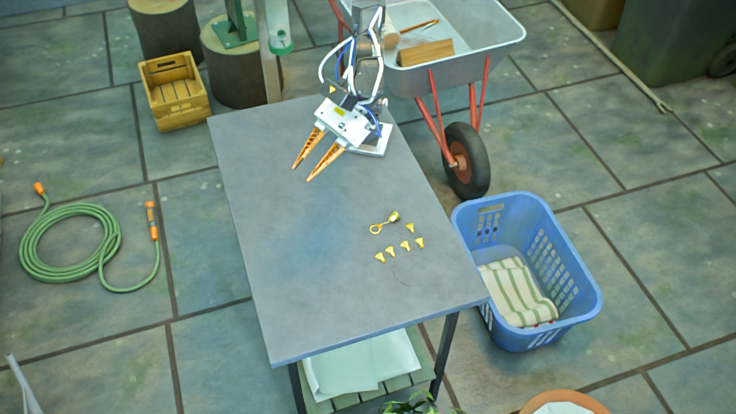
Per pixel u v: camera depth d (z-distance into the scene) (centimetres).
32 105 299.5
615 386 209.2
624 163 278.1
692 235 251.7
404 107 301.4
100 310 226.2
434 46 254.8
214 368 211.9
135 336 219.5
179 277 235.9
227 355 215.1
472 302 143.3
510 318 218.1
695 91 311.7
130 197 261.8
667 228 253.9
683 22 279.4
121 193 263.3
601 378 211.0
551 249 224.3
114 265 239.1
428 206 161.6
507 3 362.7
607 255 244.7
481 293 144.4
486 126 293.1
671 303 230.6
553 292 233.2
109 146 281.7
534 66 323.7
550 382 209.8
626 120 296.9
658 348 218.5
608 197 264.9
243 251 151.6
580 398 194.5
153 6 292.6
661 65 300.5
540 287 234.0
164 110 278.5
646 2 295.4
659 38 293.9
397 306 141.9
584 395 194.5
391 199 163.1
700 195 265.9
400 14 283.5
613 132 291.3
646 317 226.6
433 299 143.2
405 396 206.1
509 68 322.3
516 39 239.6
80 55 325.9
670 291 234.1
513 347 211.3
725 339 221.3
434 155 280.1
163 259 241.2
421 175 168.9
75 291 231.3
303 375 185.6
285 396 205.6
